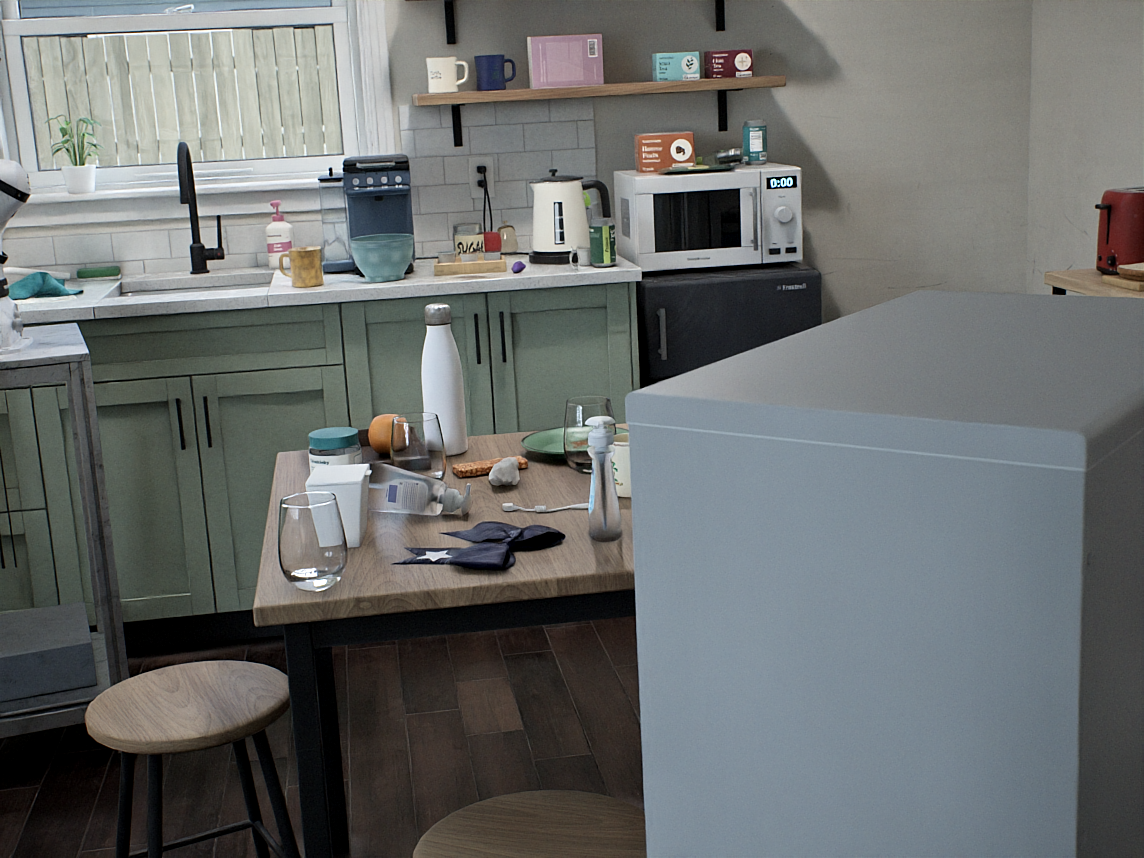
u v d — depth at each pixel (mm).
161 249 4270
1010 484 982
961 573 1015
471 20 4273
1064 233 4420
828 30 4431
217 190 4229
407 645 3893
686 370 4011
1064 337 1261
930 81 4509
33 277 3862
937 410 1025
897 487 1028
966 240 4633
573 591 1980
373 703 3539
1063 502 964
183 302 3690
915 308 1447
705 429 1105
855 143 4515
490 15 4278
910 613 1043
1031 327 1315
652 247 4047
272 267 4218
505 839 1931
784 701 1117
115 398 3740
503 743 3289
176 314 3719
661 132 4421
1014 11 4502
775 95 4448
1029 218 4636
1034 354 1197
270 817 3012
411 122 4298
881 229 4585
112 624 3244
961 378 1122
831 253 4578
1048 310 1396
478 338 3806
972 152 4576
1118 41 4037
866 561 1053
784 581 1095
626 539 2118
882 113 4508
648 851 1223
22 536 3787
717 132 4446
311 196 4299
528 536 2097
